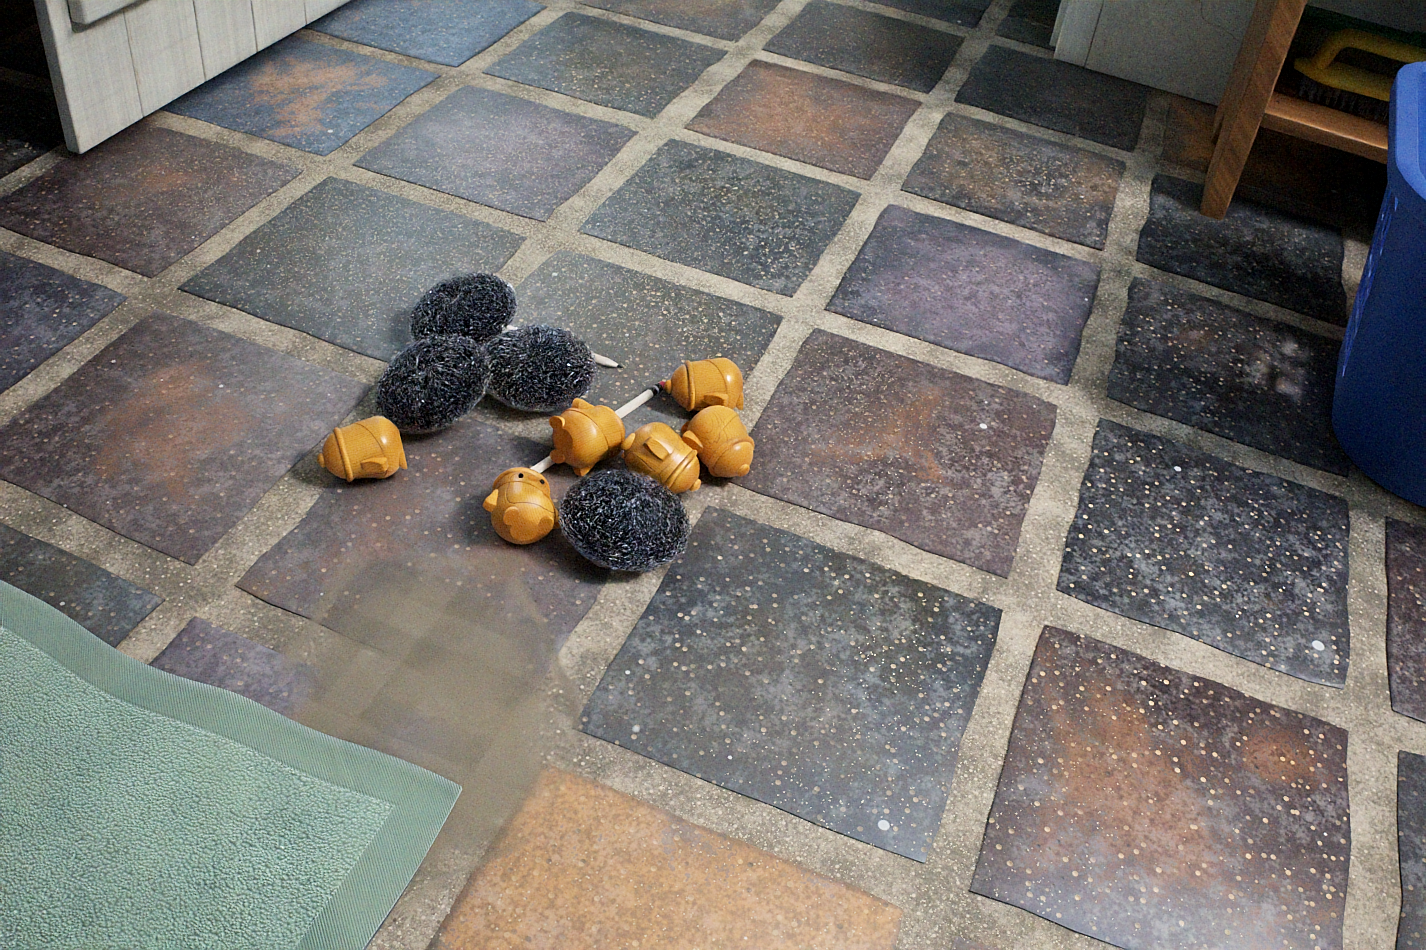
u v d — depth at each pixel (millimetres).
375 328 1041
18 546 820
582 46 1508
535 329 998
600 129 1348
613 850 701
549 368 962
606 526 847
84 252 1085
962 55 1619
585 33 1539
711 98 1439
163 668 760
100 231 1112
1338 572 938
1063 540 937
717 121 1391
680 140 1352
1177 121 1538
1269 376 1129
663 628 829
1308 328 1205
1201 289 1236
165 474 887
